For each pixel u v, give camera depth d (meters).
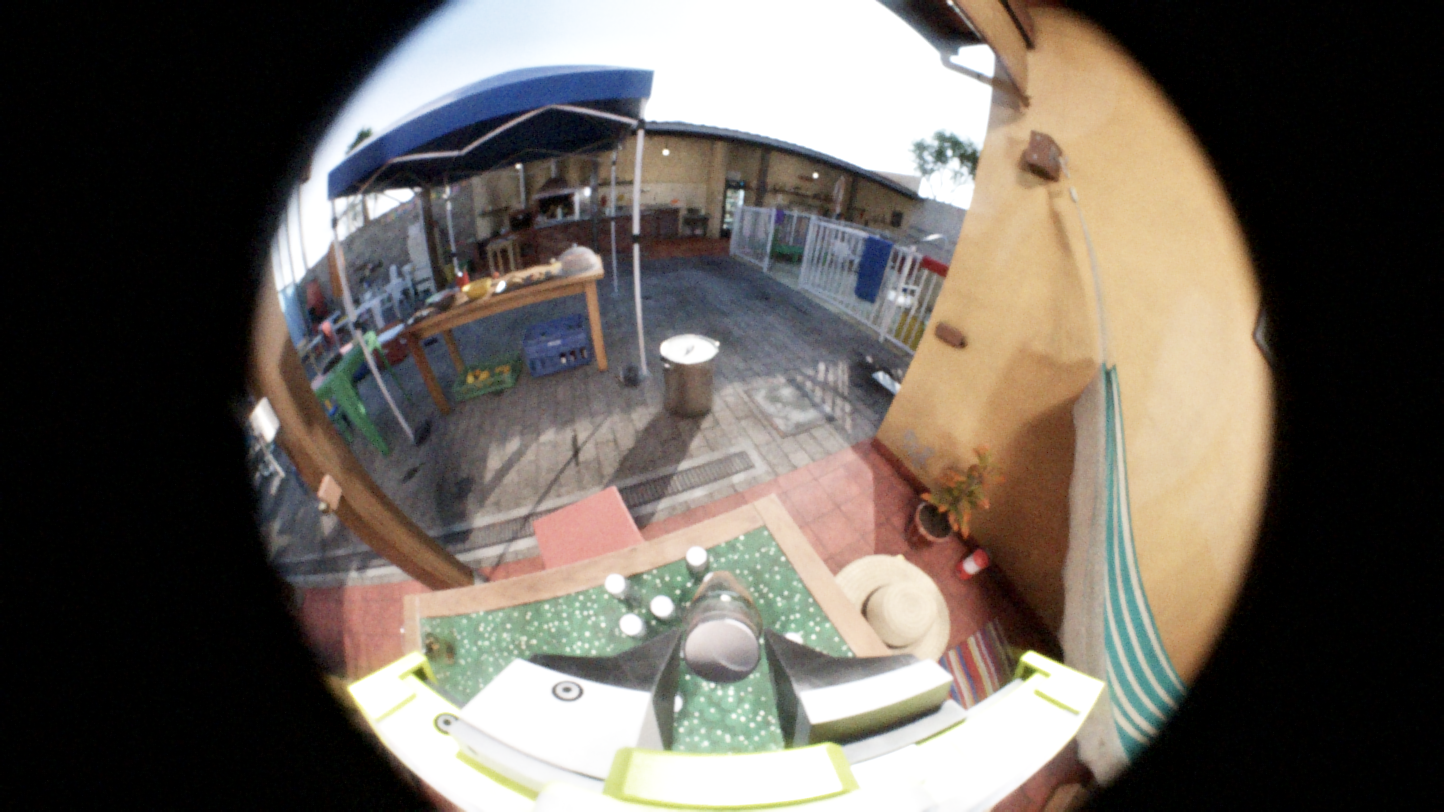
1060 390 0.734
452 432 1.282
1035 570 0.850
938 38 0.415
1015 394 0.922
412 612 0.170
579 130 1.684
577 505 0.745
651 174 5.759
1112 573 0.392
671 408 1.740
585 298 3.107
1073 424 0.699
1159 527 0.294
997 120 0.511
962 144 6.119
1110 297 0.457
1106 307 0.484
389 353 1.524
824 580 0.422
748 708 0.257
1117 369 0.495
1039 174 0.502
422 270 3.360
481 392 1.588
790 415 1.889
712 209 6.807
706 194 6.849
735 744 0.211
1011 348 0.896
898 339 3.109
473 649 0.198
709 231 7.160
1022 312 0.811
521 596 0.302
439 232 3.359
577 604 0.328
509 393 1.667
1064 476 0.746
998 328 0.926
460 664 0.165
